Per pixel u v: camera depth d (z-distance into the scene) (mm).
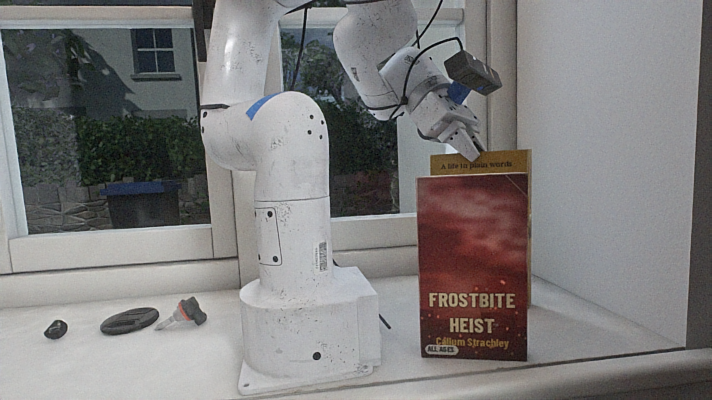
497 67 620
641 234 405
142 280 586
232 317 488
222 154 387
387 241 642
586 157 480
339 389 324
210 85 408
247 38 428
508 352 350
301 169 333
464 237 345
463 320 353
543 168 571
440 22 630
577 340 384
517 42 621
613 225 443
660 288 386
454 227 345
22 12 545
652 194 389
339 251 634
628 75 410
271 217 338
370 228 637
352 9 470
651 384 330
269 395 317
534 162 593
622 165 425
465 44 625
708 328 364
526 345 346
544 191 571
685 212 356
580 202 495
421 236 351
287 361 326
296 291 342
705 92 339
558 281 550
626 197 422
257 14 425
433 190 344
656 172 383
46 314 530
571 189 511
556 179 542
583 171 487
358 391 315
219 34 414
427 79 512
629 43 407
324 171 355
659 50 373
